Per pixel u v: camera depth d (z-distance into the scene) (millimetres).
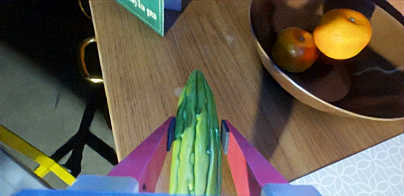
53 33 1272
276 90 311
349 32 244
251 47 347
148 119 253
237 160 113
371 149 287
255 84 310
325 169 260
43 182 241
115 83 269
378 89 295
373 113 247
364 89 305
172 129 151
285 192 64
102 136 1021
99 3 335
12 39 1201
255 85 309
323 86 310
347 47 252
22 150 593
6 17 1269
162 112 261
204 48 327
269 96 303
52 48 1218
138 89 271
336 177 258
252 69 323
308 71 320
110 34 308
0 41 1181
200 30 346
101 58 285
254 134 268
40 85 1094
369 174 268
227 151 145
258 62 333
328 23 254
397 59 303
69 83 1129
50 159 718
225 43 341
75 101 1085
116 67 281
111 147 1003
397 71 296
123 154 228
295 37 283
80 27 1332
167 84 282
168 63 300
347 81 324
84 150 975
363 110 265
